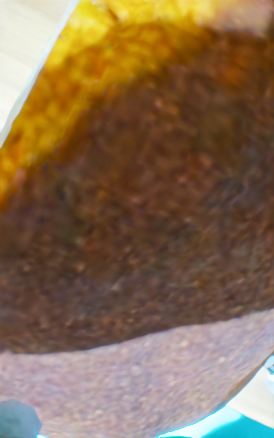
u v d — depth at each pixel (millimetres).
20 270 84
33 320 91
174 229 85
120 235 84
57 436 126
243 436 553
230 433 552
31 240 81
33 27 353
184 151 79
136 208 82
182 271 94
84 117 78
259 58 80
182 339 108
